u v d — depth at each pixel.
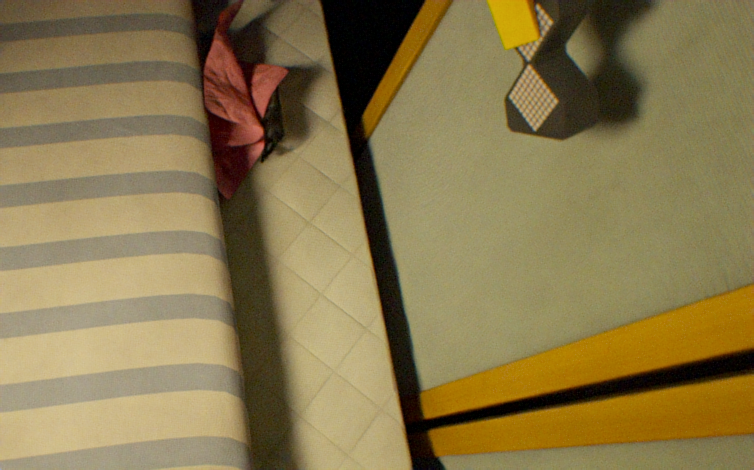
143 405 0.526
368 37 1.431
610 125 0.384
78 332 0.544
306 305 0.656
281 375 0.631
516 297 0.496
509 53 0.481
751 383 0.300
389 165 0.730
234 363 0.547
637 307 0.373
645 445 0.386
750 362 1.214
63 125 0.610
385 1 1.466
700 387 0.327
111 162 0.599
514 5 0.312
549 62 0.330
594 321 0.410
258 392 0.625
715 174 0.316
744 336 0.299
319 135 0.723
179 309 0.554
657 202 0.353
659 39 0.344
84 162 0.598
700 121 0.322
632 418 0.380
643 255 0.366
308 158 0.713
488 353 0.543
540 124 0.348
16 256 0.564
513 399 0.499
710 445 0.341
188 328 0.549
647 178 0.359
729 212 0.310
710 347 0.318
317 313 0.654
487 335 0.543
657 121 0.349
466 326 0.578
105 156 0.601
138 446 0.515
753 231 0.298
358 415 0.621
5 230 0.572
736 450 0.327
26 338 0.541
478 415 1.161
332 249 0.678
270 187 0.699
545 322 0.461
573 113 0.325
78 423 0.519
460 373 0.596
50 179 0.590
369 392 0.629
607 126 0.386
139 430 0.519
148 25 0.652
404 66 0.652
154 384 0.532
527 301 0.482
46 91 0.622
